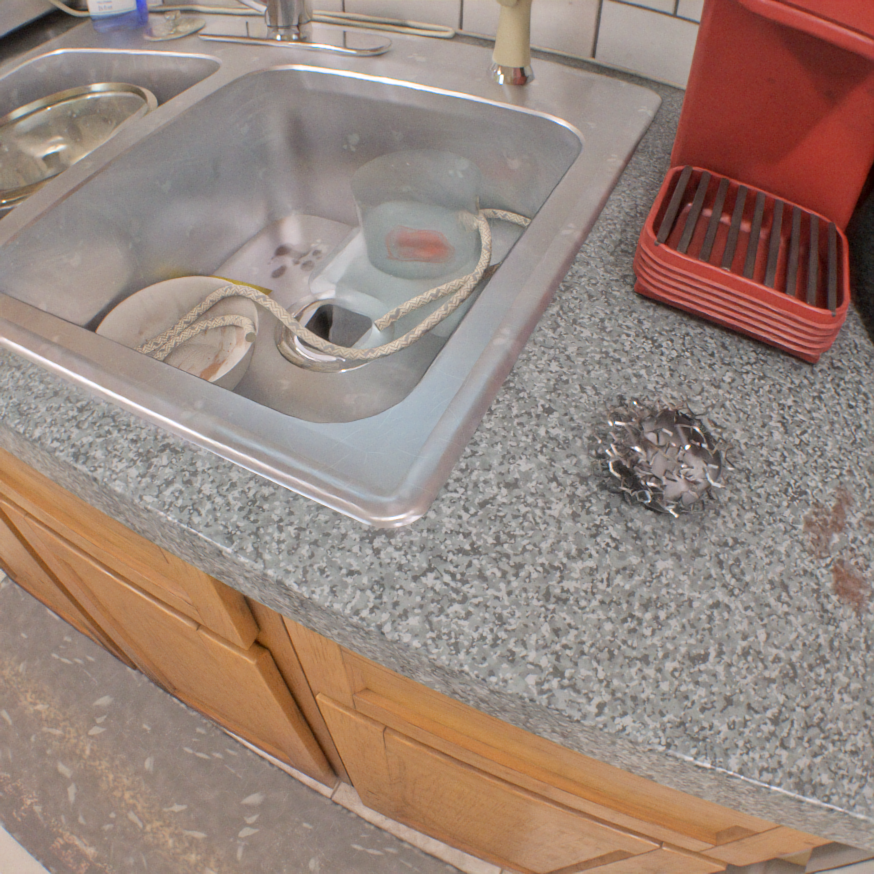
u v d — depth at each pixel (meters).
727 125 0.410
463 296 0.552
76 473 0.338
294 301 0.677
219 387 0.362
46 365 0.374
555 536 0.312
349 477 0.328
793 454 0.342
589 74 0.628
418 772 0.580
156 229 0.605
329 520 0.316
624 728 0.257
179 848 0.979
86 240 0.531
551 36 0.657
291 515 0.318
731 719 0.257
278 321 0.657
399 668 0.309
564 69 0.634
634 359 0.381
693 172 0.432
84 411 0.355
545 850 0.644
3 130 0.706
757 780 0.239
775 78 0.367
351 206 0.736
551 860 0.684
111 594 0.657
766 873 0.412
